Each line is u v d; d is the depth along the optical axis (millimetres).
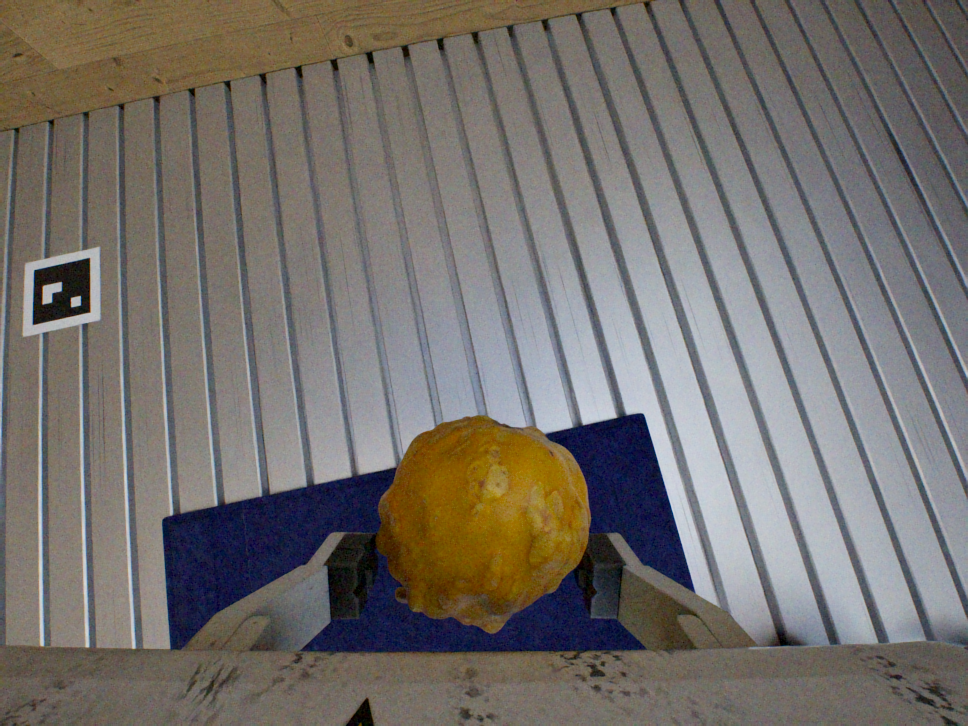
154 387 316
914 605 283
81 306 331
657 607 76
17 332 327
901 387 307
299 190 349
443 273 331
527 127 358
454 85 369
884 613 276
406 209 343
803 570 282
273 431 308
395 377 315
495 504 70
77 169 357
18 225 347
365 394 312
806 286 324
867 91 366
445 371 315
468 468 72
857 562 286
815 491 293
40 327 328
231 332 324
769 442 304
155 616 283
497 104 364
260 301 329
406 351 319
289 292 343
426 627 276
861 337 319
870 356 315
